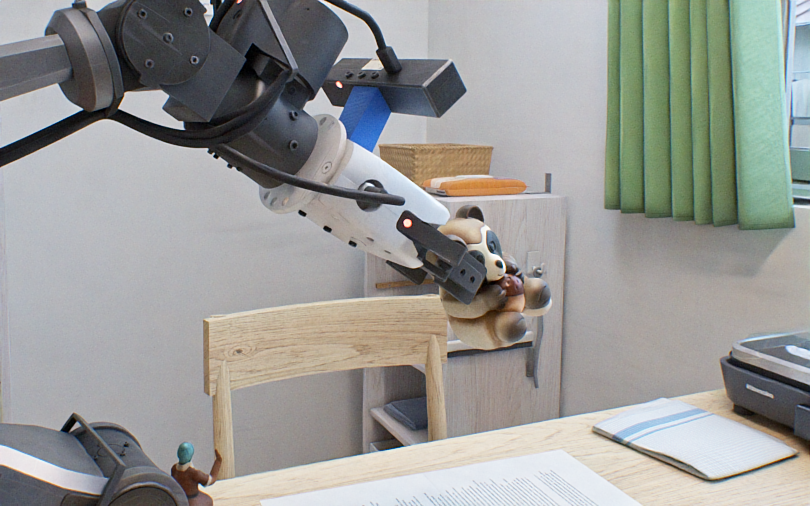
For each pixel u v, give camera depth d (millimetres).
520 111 1741
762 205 1115
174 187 1903
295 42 441
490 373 1545
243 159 410
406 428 1779
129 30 383
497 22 1817
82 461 399
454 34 2005
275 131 437
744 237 1195
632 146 1313
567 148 1590
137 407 1918
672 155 1216
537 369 1560
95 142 1820
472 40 1923
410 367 1934
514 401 1575
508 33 1776
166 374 1939
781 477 736
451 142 2037
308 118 460
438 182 1585
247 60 443
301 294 2063
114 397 1893
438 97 459
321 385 2112
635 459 773
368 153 460
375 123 496
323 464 758
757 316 1178
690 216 1220
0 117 1728
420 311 1193
